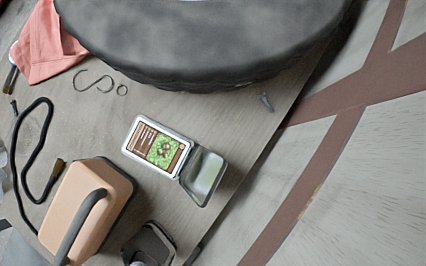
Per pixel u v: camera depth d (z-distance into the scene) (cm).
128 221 46.1
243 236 31.4
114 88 46.9
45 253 45.9
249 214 35.6
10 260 65.4
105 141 46.6
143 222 46.1
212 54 33.2
